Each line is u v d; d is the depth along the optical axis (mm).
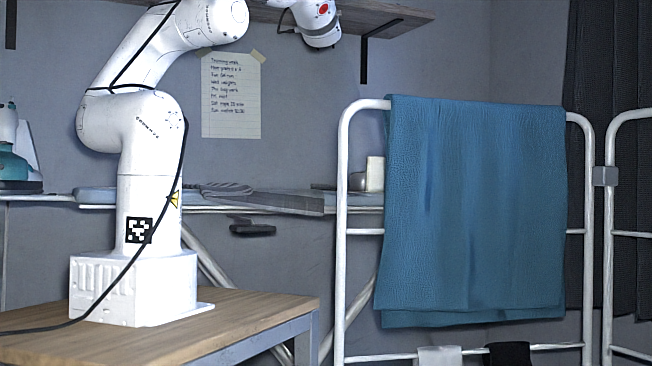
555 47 1539
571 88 1257
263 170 1495
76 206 1321
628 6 1105
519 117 1003
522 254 1011
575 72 1150
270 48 1503
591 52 1149
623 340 1334
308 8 1022
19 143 1095
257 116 1488
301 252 1535
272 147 1505
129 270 681
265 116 1498
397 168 940
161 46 886
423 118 949
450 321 1001
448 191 973
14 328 661
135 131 729
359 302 1254
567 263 1149
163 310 702
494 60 1758
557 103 1529
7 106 965
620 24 1091
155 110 733
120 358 555
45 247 1295
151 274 694
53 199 904
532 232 1010
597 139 1160
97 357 557
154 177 732
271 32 1505
